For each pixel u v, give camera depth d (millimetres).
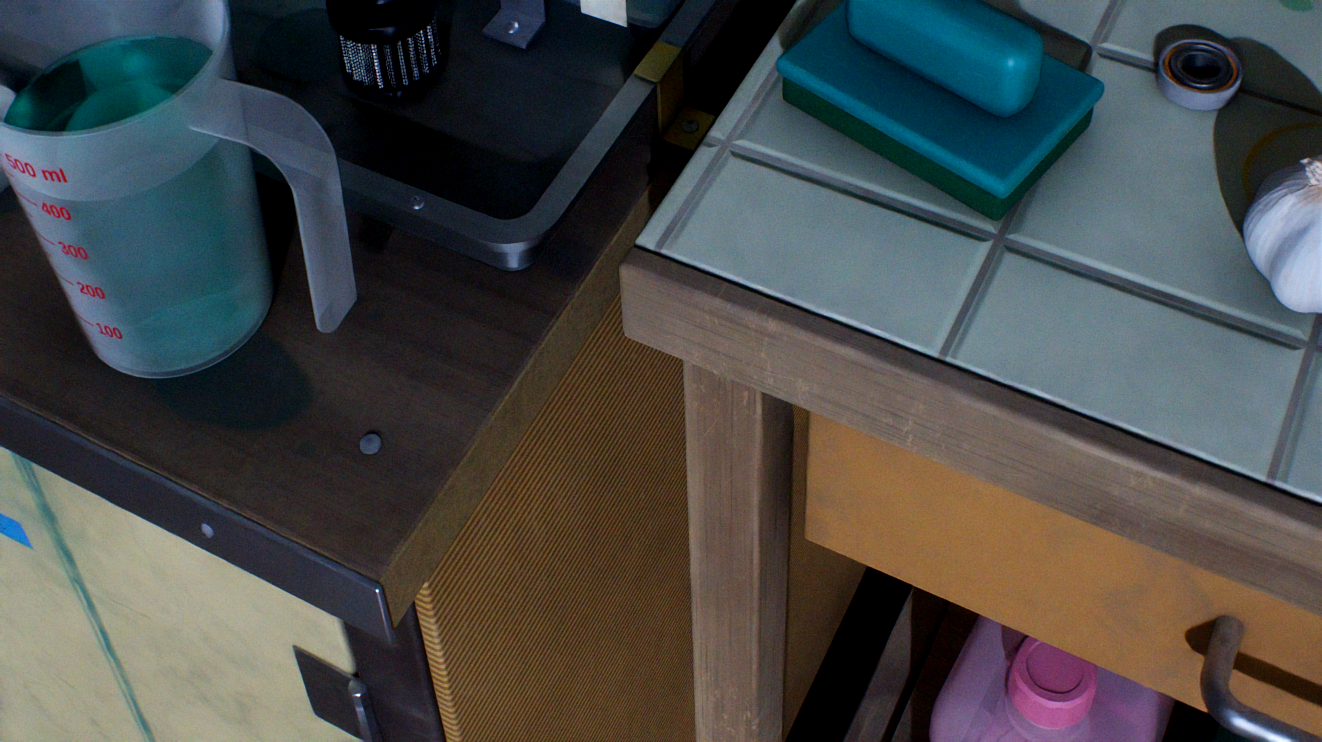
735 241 575
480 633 675
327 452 603
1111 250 563
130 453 607
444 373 624
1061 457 519
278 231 678
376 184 651
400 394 619
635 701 901
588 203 680
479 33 752
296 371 629
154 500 611
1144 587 612
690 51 739
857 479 657
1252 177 582
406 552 578
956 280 558
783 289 559
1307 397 518
